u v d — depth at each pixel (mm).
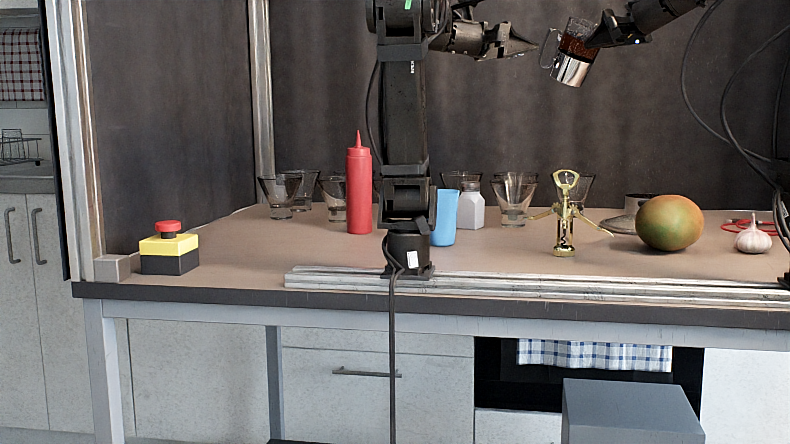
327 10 1798
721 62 1649
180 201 1473
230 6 1702
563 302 979
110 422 1154
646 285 979
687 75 1674
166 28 1394
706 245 1323
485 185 1797
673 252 1269
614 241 1366
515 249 1305
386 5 920
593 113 1720
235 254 1287
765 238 1233
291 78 1836
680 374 1929
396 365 2067
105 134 1199
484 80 1753
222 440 2211
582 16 1690
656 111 1696
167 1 1396
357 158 1427
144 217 1335
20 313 2257
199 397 2198
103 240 1125
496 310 996
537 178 1778
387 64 955
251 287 1066
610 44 1217
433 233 1327
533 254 1264
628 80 1694
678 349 1918
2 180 2161
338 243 1372
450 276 1052
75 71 1047
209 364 2172
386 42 939
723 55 1645
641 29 1209
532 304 986
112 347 1152
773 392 1895
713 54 1650
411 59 939
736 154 1684
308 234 1463
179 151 1465
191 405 2208
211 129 1613
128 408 2250
